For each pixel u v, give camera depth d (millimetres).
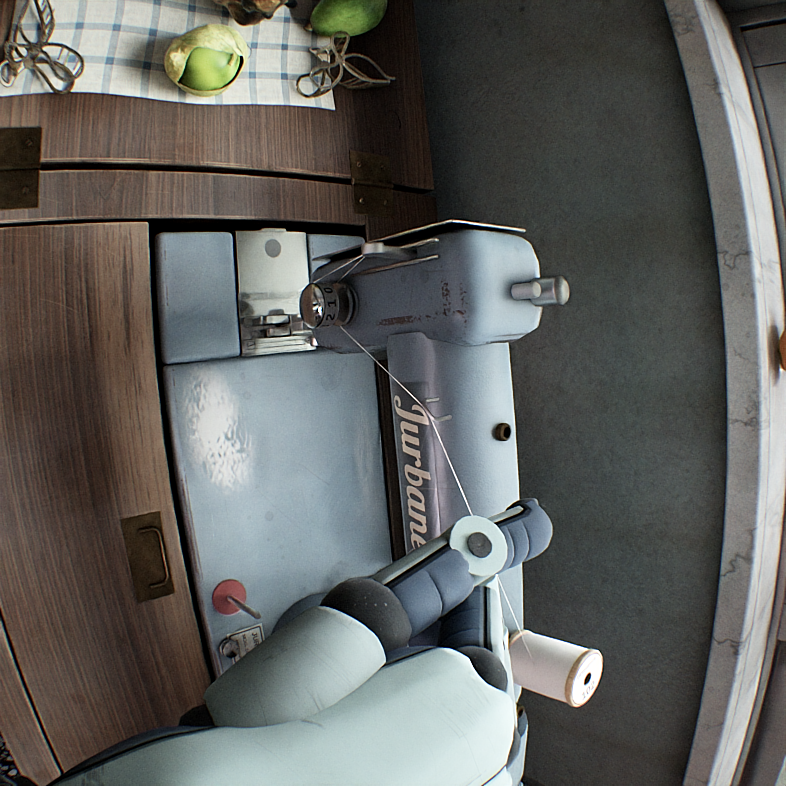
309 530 446
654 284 453
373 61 490
